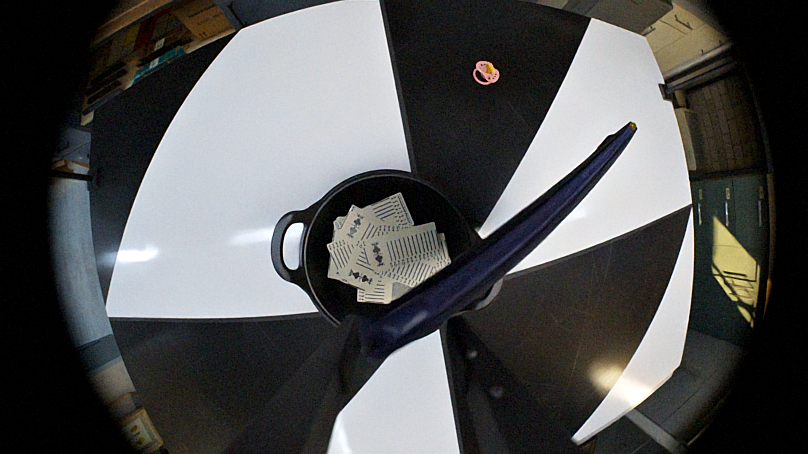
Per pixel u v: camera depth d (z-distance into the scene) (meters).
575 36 0.482
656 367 0.509
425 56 0.440
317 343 0.413
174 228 0.384
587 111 0.476
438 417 0.432
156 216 0.377
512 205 0.451
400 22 0.436
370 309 0.403
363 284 0.386
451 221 0.395
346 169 0.423
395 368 0.426
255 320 0.401
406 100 0.435
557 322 0.459
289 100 0.414
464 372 0.059
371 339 0.059
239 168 0.403
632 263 0.486
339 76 0.424
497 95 0.452
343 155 0.423
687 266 0.523
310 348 0.411
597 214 0.472
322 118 0.420
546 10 0.475
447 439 0.433
